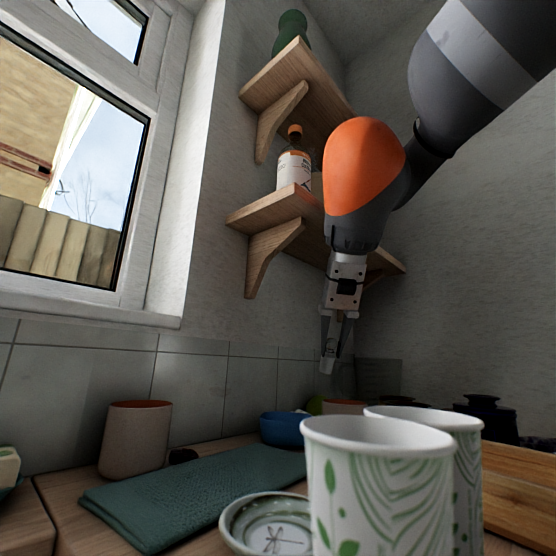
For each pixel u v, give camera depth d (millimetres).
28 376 347
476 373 724
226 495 288
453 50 291
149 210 691
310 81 672
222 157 654
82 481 327
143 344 453
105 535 231
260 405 614
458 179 863
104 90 675
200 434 501
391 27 1168
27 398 343
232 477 334
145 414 350
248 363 607
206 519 249
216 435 524
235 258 635
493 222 775
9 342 339
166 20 841
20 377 341
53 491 301
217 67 688
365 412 213
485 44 275
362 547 116
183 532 229
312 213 556
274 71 653
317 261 815
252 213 566
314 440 136
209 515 254
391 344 885
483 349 726
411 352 841
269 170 777
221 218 623
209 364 536
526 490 242
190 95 763
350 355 933
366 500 118
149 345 459
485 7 265
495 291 737
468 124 333
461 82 299
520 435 644
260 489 310
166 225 668
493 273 749
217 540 232
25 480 323
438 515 118
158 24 818
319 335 831
